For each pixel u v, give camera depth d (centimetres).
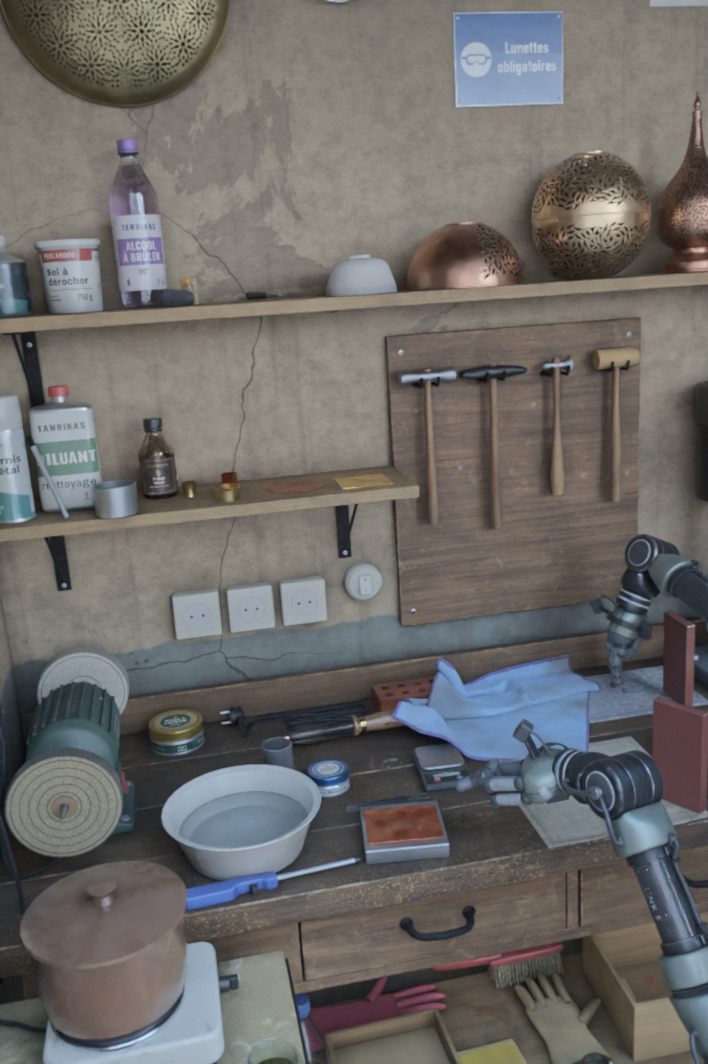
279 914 132.0
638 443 190.2
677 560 168.0
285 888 133.3
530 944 147.9
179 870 138.9
